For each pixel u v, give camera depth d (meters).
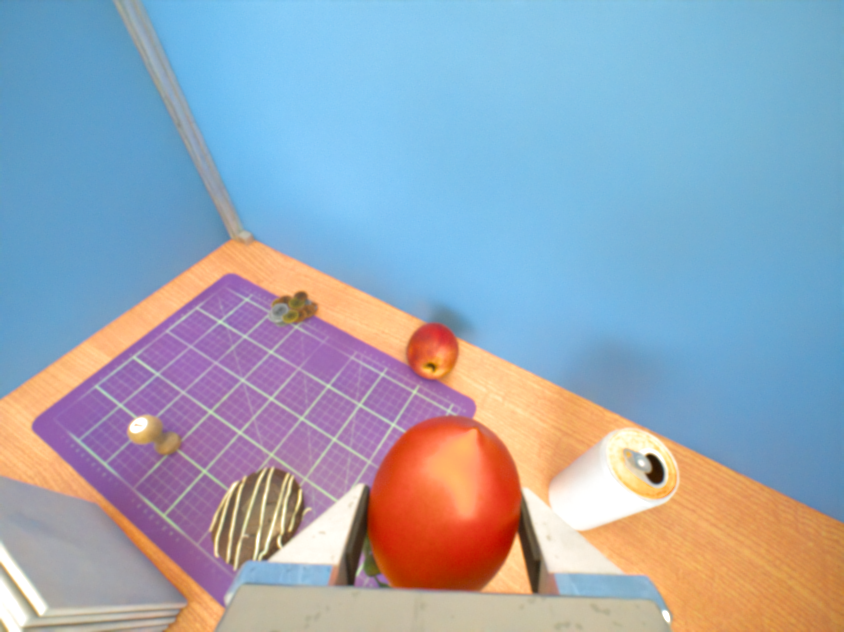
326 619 0.073
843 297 0.242
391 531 0.113
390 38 0.278
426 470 0.112
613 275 0.320
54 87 0.365
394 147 0.346
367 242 0.471
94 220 0.443
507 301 0.412
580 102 0.243
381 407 0.443
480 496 0.108
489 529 0.108
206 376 0.461
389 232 0.435
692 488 0.399
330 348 0.494
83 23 0.365
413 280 0.476
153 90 0.441
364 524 0.130
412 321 0.532
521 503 0.128
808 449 0.340
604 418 0.447
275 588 0.080
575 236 0.313
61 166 0.395
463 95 0.279
